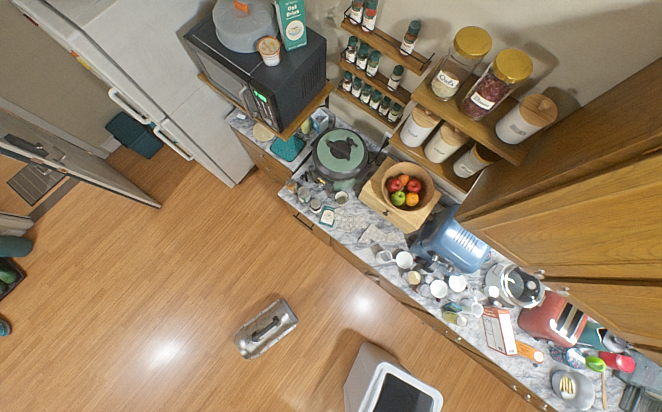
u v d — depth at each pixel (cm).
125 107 117.4
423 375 214.2
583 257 72.9
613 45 57.4
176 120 142.0
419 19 80.1
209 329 220.4
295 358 215.9
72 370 211.1
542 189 64.7
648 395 119.4
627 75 59.9
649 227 53.0
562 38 62.0
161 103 128.2
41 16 88.0
